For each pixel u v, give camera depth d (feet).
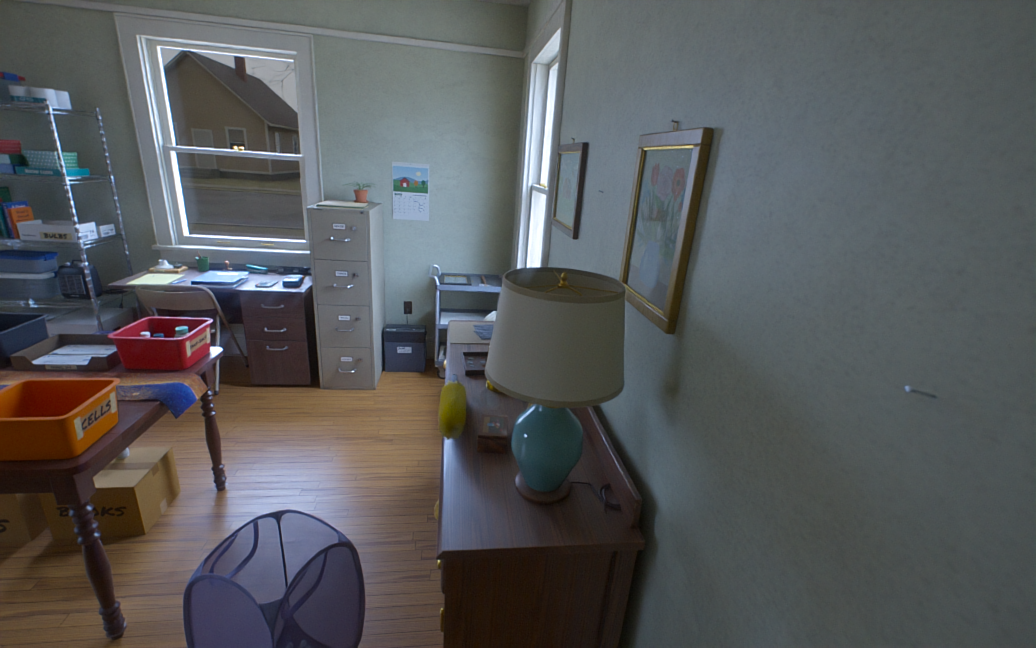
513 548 3.381
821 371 2.046
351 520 7.507
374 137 11.628
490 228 12.763
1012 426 1.347
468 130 11.861
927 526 1.578
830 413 1.992
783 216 2.307
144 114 10.773
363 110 11.396
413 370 12.759
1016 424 1.337
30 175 9.658
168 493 7.489
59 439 4.513
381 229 11.970
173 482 7.624
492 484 4.024
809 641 2.076
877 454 1.769
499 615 3.712
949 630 1.501
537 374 3.169
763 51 2.489
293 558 5.447
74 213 9.927
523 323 3.160
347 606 4.980
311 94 11.081
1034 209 1.308
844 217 1.945
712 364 2.901
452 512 3.670
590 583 3.726
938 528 1.543
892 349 1.719
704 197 3.042
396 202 12.192
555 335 3.093
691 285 3.180
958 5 1.521
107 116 10.746
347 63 11.022
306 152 11.481
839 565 1.927
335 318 10.929
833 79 2.020
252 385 11.424
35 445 4.499
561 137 7.238
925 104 1.620
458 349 6.807
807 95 2.168
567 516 3.724
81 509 4.865
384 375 12.473
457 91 11.529
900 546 1.670
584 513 3.771
